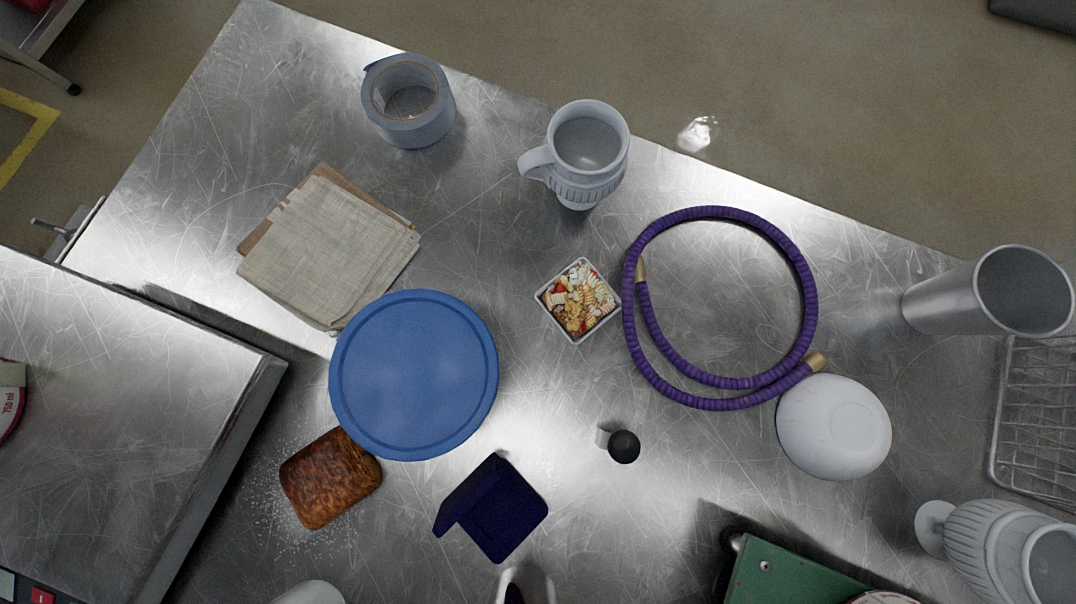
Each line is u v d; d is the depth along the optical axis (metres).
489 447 0.522
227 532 0.499
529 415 0.530
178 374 0.443
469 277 0.564
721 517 0.509
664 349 0.535
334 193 0.571
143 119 1.571
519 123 0.610
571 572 0.495
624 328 0.511
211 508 0.484
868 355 0.550
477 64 1.636
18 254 0.466
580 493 0.512
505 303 0.558
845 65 1.658
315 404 0.529
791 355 0.537
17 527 0.413
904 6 1.716
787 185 1.552
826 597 0.426
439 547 0.498
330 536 0.499
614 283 0.565
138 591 0.411
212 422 0.433
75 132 1.557
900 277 0.572
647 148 0.605
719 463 0.521
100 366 0.443
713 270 0.570
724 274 0.569
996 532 0.416
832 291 0.567
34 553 0.409
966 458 0.526
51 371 0.442
